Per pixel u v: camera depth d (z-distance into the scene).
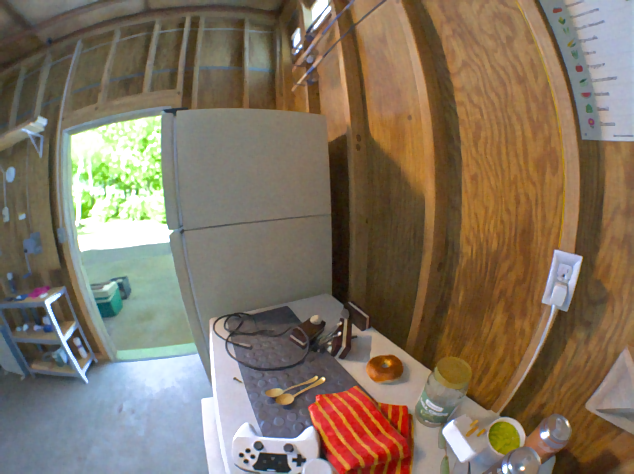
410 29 0.402
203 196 0.721
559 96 0.125
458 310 0.549
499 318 0.407
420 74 0.450
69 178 1.028
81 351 1.088
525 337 0.316
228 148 0.720
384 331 0.915
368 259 0.990
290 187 0.842
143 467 0.518
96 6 0.444
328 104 1.086
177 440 0.775
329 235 0.954
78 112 0.885
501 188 0.385
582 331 0.148
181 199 0.692
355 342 0.586
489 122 0.366
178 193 0.694
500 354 0.385
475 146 0.431
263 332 0.650
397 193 0.762
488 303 0.447
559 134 0.185
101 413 0.757
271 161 0.792
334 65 0.942
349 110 0.811
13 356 0.544
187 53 1.192
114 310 2.044
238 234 0.798
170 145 0.638
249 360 0.529
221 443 0.282
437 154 0.503
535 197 0.294
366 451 0.227
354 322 0.670
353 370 0.475
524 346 0.314
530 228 0.319
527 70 0.193
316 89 1.135
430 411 0.265
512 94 0.269
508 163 0.349
